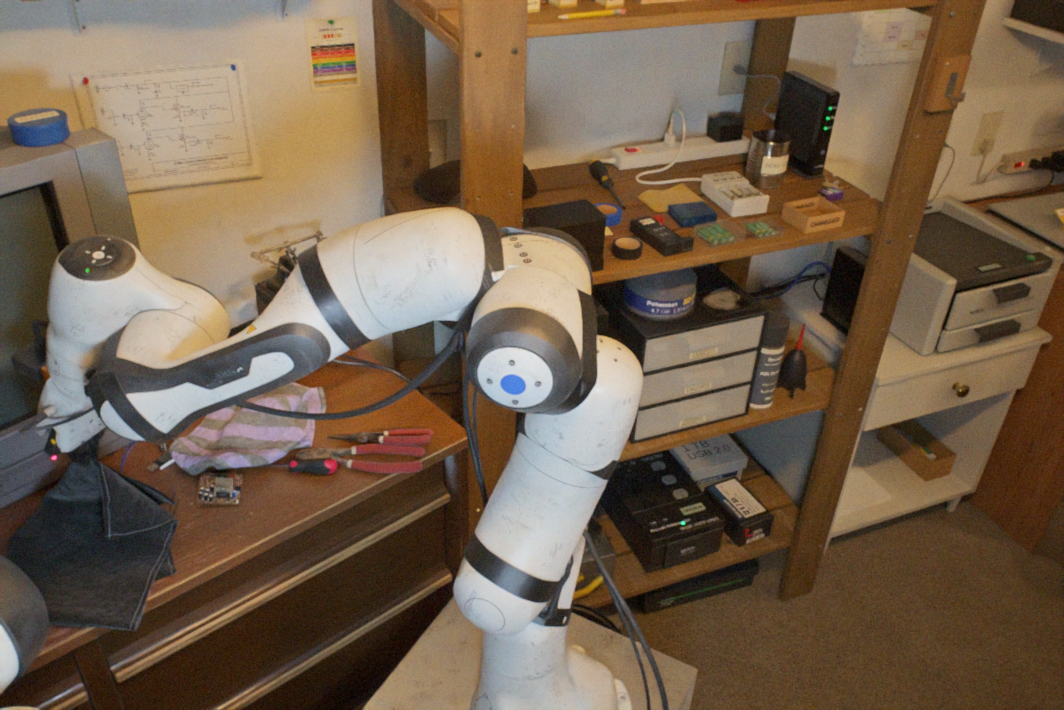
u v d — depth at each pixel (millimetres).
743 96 1988
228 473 1342
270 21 1551
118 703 1235
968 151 2388
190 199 1657
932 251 2120
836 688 2029
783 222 1684
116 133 1549
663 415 1844
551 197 1742
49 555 1174
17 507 1297
